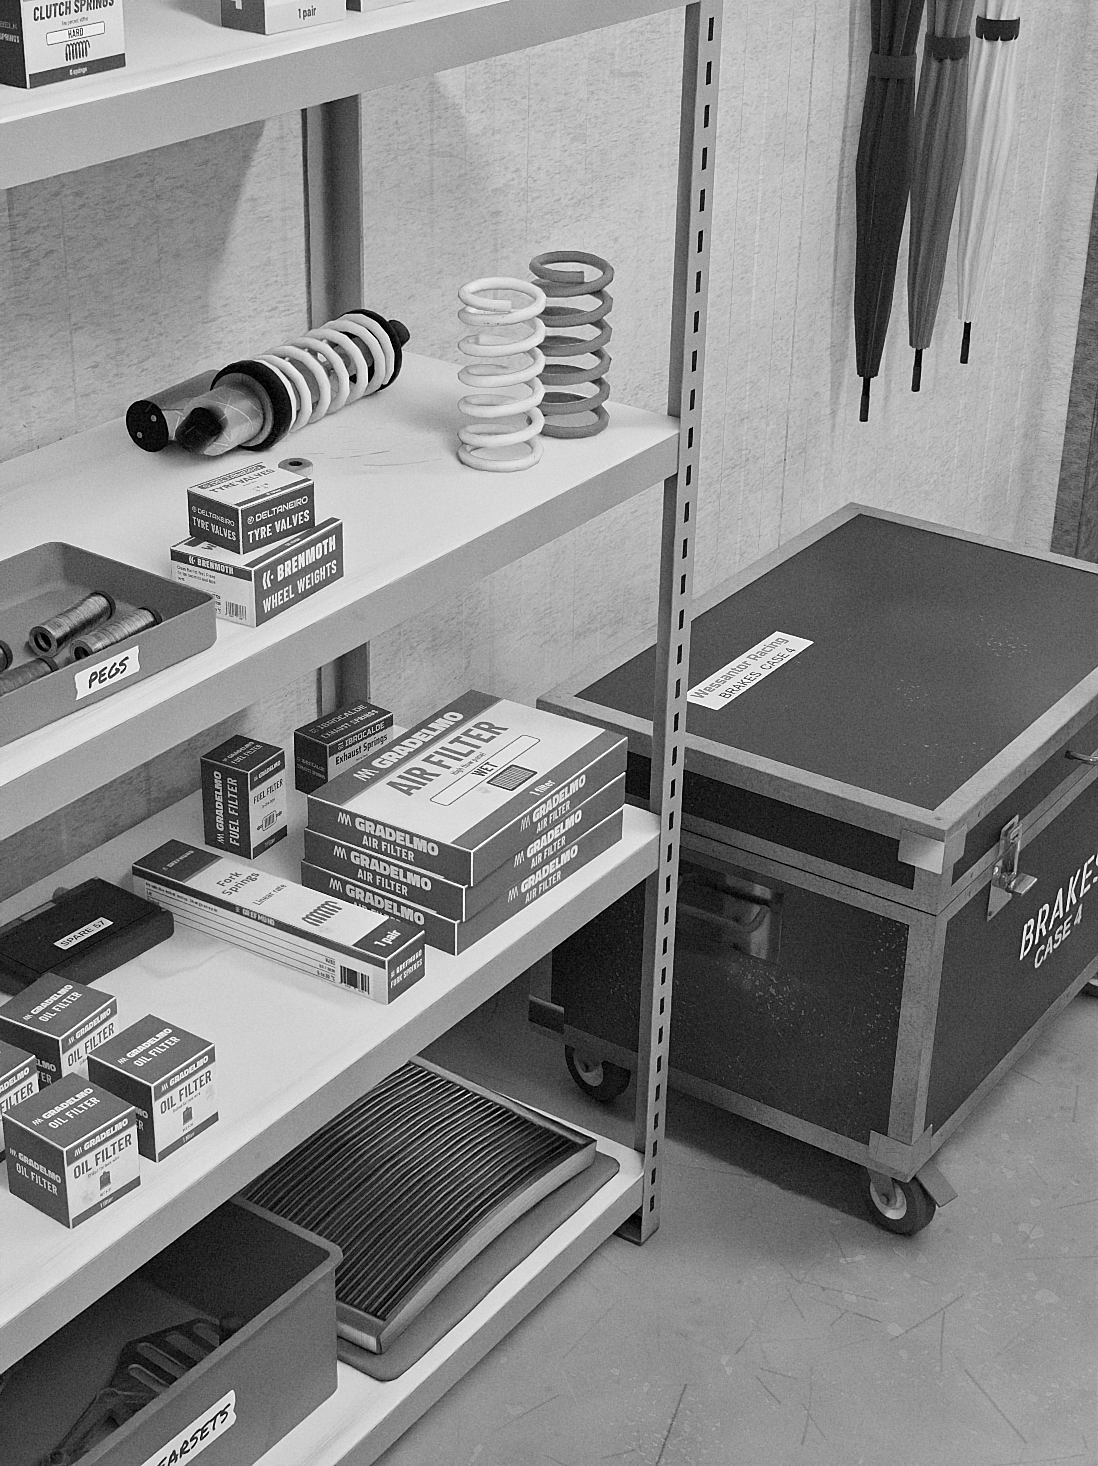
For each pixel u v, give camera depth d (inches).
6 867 91.23
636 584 126.59
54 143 58.75
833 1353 100.43
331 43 66.44
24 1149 73.88
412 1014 84.78
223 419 83.09
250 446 85.94
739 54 120.16
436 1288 95.54
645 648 109.38
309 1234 90.16
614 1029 109.40
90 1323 95.12
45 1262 72.47
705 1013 105.83
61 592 74.40
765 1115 105.97
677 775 96.44
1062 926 111.39
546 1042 120.35
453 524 80.34
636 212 116.15
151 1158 76.92
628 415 90.36
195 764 99.30
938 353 150.83
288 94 65.47
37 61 60.06
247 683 71.22
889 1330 101.78
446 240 103.76
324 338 88.82
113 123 60.23
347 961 85.42
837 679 107.00
